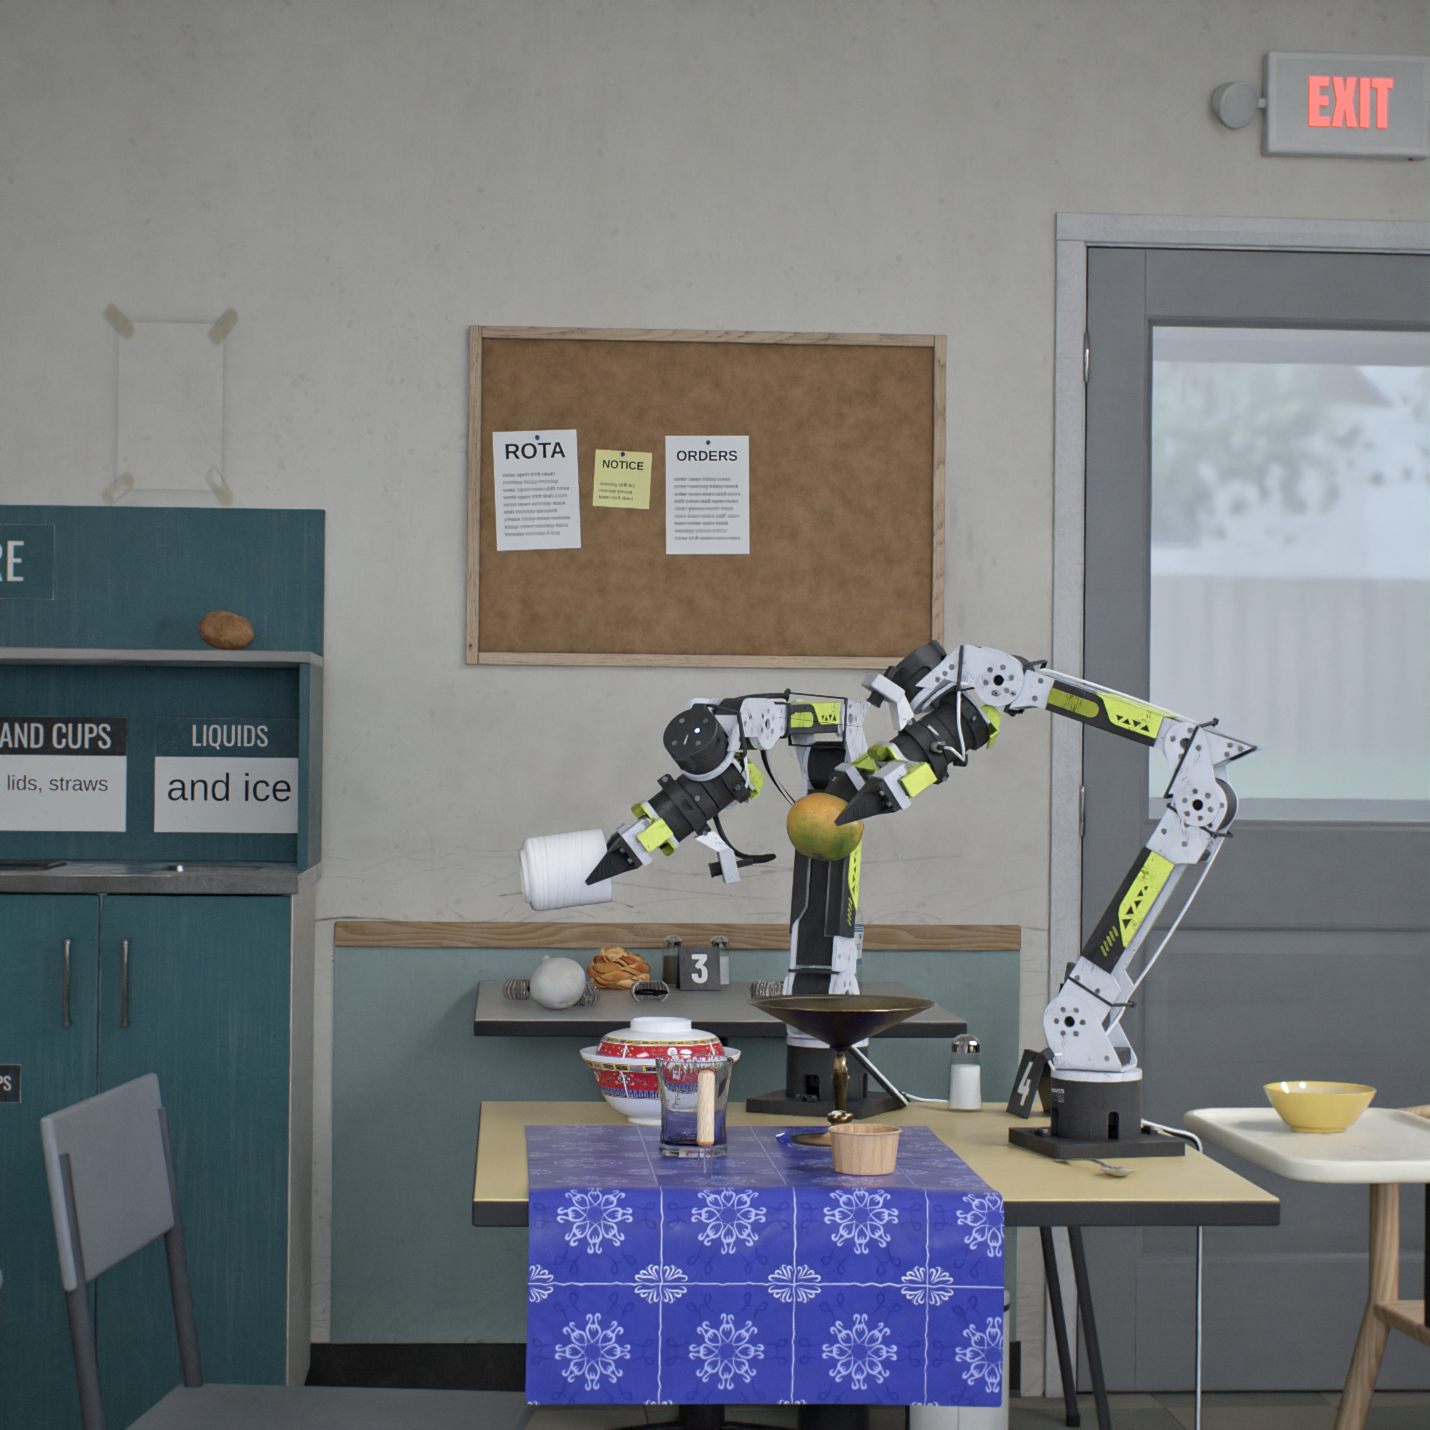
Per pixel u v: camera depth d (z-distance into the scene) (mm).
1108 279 5377
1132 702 3093
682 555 5301
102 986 4683
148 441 5256
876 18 5351
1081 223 5358
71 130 5252
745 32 5335
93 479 5249
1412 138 5369
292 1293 4797
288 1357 4722
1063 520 5351
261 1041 4699
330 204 5282
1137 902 3058
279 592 5244
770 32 5338
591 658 5280
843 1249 2730
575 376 5291
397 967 5268
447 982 5273
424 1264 5266
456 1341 5268
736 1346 2721
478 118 5301
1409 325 5418
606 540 5292
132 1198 3088
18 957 4675
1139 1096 3084
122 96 5259
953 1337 2730
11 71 5246
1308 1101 3200
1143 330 5380
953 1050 3412
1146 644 5382
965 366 5356
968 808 5348
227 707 5236
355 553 5279
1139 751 5372
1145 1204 2761
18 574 5210
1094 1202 2758
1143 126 5382
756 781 3189
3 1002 4673
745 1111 3394
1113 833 5368
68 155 5252
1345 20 5409
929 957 5332
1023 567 5359
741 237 5331
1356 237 5393
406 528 5285
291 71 5279
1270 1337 5378
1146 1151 3043
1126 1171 2884
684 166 5325
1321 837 5394
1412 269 5415
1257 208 5395
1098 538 5371
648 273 5319
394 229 5289
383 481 5283
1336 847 5395
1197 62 5390
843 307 5342
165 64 5265
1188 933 5387
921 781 3058
